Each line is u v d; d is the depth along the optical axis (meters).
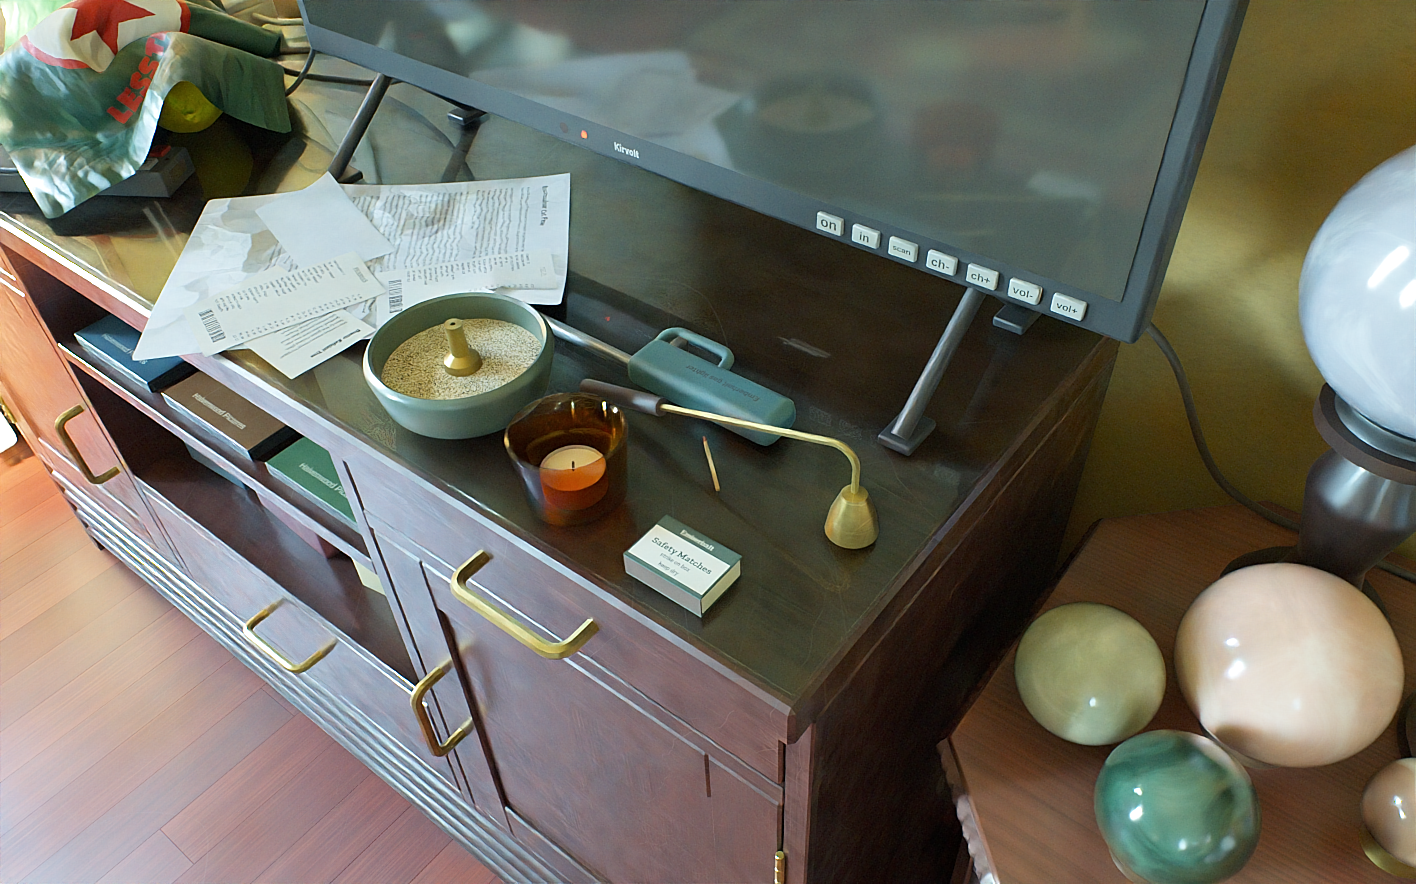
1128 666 0.593
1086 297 0.583
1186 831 0.532
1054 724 0.614
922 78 0.568
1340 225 0.528
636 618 0.560
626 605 0.564
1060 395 0.672
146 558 1.486
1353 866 0.593
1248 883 0.589
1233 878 0.592
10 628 1.580
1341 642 0.560
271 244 0.829
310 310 0.761
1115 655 0.595
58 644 1.555
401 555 0.799
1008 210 0.581
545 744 0.859
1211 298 0.739
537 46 0.742
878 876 0.859
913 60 0.565
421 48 0.826
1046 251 0.581
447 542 0.724
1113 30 0.492
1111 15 0.488
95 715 1.463
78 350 1.076
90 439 1.274
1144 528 0.778
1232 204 0.693
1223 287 0.729
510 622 0.650
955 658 0.750
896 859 0.892
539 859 1.062
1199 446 0.751
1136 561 0.756
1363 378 0.524
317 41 0.913
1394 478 0.571
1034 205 0.570
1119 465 0.872
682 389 0.654
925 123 0.583
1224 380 0.769
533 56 0.751
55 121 0.921
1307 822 0.613
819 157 0.642
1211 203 0.701
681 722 0.650
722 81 0.656
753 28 0.618
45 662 1.532
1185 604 0.727
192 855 1.310
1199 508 0.790
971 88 0.554
